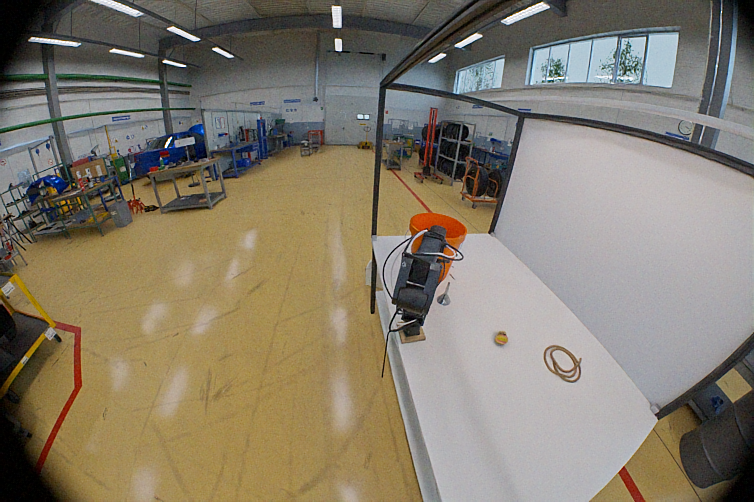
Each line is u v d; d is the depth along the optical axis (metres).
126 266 1.622
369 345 1.418
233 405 0.890
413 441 0.733
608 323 0.644
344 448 0.821
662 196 0.430
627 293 0.574
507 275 1.089
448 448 0.409
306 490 0.607
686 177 0.334
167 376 0.884
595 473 0.265
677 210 0.380
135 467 0.368
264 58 8.639
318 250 2.390
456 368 0.626
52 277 1.013
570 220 0.867
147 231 2.346
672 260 0.402
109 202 2.726
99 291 1.202
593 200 0.732
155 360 0.937
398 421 0.976
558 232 0.944
